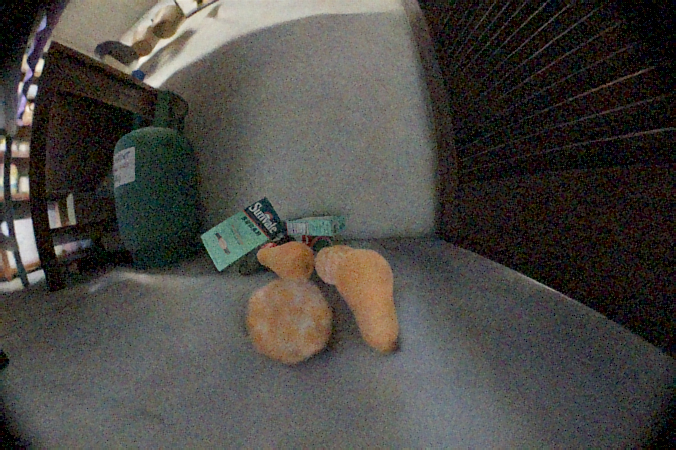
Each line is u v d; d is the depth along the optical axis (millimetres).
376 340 110
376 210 560
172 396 60
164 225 360
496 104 171
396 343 124
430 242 472
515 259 192
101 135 283
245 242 316
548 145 110
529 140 135
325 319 108
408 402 71
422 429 53
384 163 521
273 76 457
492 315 128
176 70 429
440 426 51
